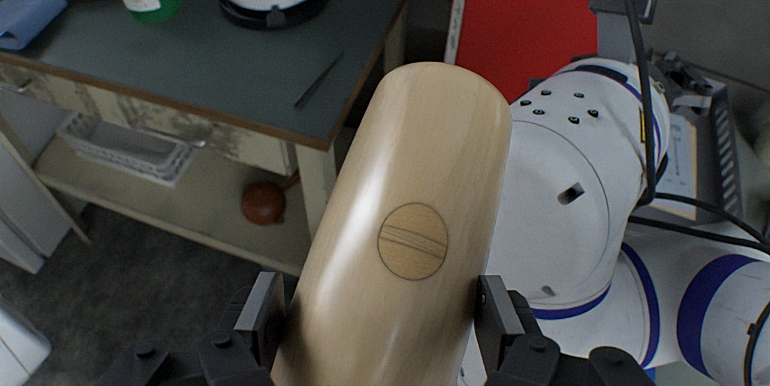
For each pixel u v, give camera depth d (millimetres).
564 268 258
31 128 1308
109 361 1374
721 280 298
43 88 886
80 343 1399
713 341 285
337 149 1327
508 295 157
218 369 121
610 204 252
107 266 1538
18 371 434
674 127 911
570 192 251
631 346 331
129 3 802
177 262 1551
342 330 154
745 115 964
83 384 1333
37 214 1414
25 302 1462
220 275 1530
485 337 158
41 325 1423
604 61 341
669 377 662
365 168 181
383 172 176
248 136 780
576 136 258
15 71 873
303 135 698
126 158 1202
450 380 162
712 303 294
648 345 333
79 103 882
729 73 909
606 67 330
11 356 421
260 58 779
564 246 253
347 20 831
